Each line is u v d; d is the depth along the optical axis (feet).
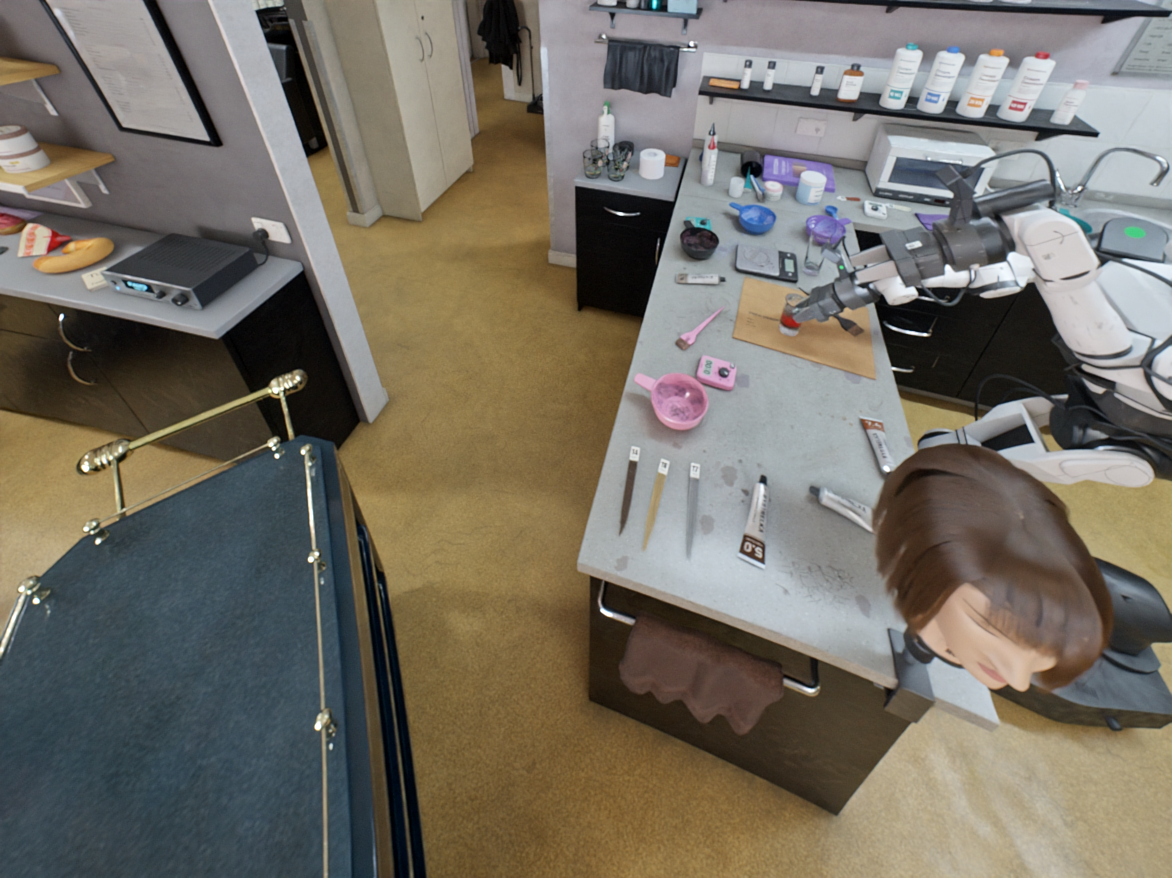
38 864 2.472
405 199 10.643
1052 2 5.569
